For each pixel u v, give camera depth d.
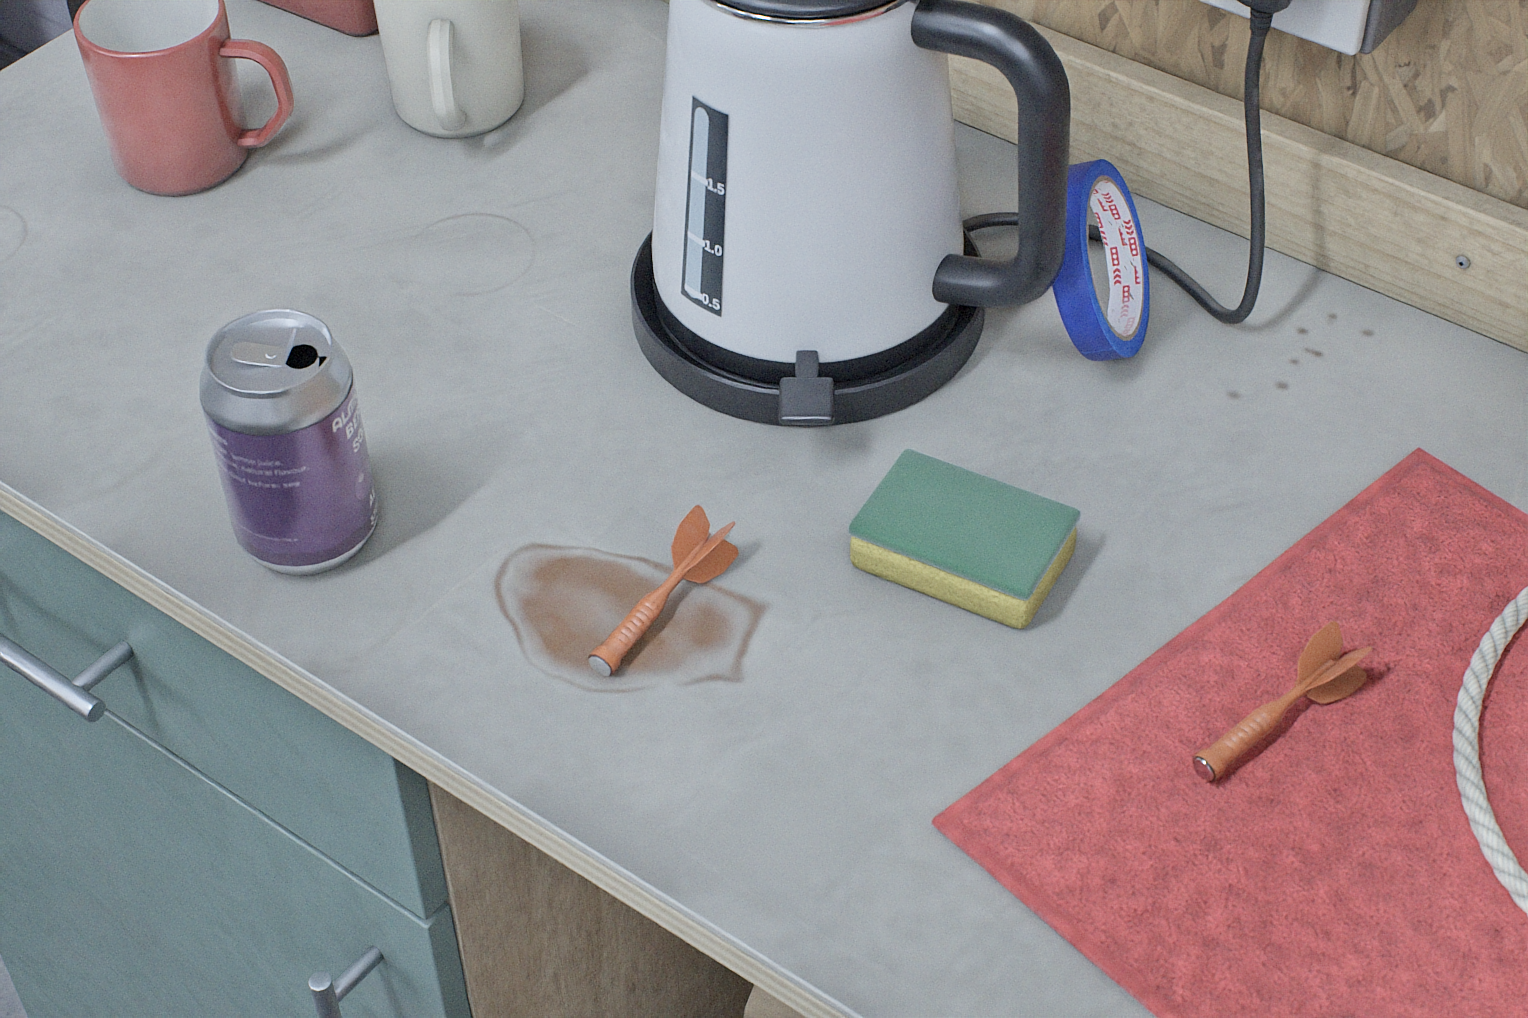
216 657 1.108
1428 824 0.945
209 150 1.250
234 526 1.050
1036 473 1.101
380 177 1.276
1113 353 1.122
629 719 0.997
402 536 1.078
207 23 1.261
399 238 1.237
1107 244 1.173
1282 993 0.889
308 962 1.282
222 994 1.411
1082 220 1.096
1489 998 0.886
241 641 1.043
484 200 1.260
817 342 1.102
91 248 1.236
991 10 1.009
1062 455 1.110
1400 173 1.148
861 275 1.083
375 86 1.338
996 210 1.246
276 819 1.184
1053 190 1.043
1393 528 1.066
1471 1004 0.885
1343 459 1.104
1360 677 0.996
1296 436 1.116
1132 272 1.169
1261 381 1.145
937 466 1.064
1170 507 1.083
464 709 1.003
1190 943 0.906
